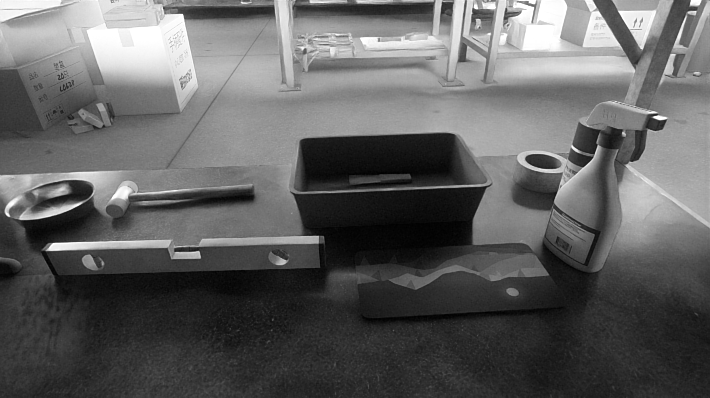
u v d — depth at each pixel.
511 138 1.614
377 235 0.758
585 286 0.641
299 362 0.530
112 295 0.635
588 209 0.624
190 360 0.534
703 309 0.599
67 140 1.639
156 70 1.786
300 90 2.156
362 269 0.673
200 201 0.865
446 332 0.568
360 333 0.568
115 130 1.723
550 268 0.677
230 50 3.005
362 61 2.688
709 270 0.670
